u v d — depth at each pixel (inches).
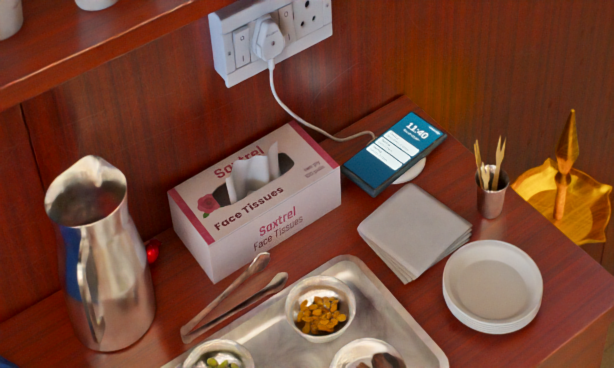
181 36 44.71
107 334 43.37
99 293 41.91
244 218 46.34
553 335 43.16
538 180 62.84
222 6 37.91
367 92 54.66
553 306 44.35
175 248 48.66
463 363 42.39
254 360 43.22
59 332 45.19
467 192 50.18
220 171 48.92
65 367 43.68
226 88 47.94
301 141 50.20
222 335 43.47
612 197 79.93
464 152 52.46
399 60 55.08
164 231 49.60
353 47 52.22
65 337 44.95
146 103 45.28
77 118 43.27
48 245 45.63
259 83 49.16
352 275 46.33
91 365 43.67
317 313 44.03
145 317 44.34
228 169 48.99
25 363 44.00
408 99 56.14
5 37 35.69
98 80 43.01
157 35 36.64
